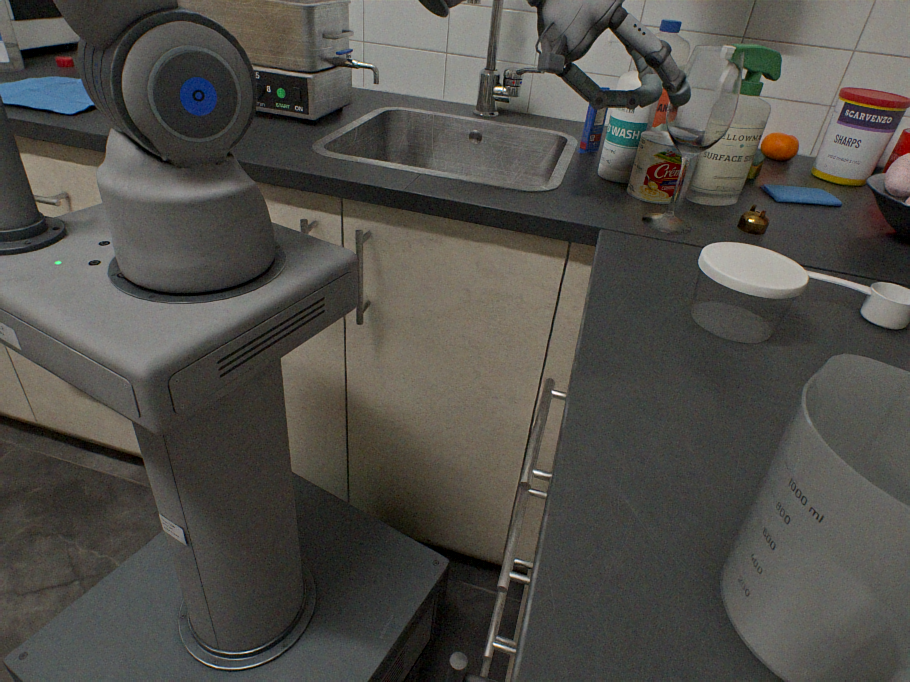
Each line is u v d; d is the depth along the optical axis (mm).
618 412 482
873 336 621
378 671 891
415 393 1089
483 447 1113
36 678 827
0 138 564
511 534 696
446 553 1401
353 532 1071
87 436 1467
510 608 1298
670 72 673
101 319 517
